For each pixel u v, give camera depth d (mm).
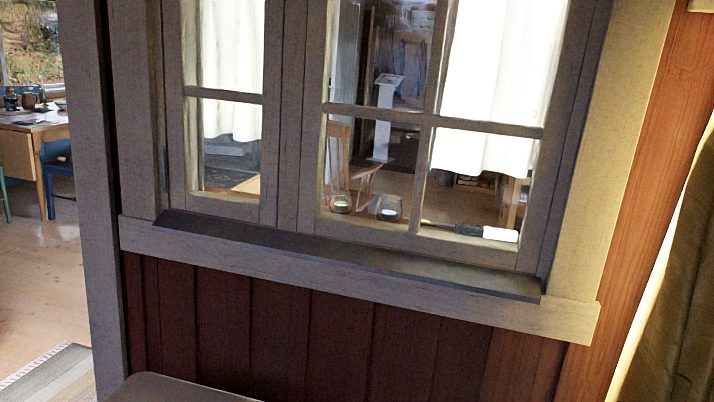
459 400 1107
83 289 2953
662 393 713
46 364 2294
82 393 2138
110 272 1221
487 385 1065
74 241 3560
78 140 1130
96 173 1144
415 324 1080
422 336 1070
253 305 1175
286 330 1172
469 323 1046
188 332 1236
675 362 705
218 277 1178
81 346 2438
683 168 857
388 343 1111
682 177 862
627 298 947
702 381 696
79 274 3118
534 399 1059
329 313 1128
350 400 1169
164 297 1238
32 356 2347
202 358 1265
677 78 821
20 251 3346
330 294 1112
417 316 1073
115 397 1053
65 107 4376
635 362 824
